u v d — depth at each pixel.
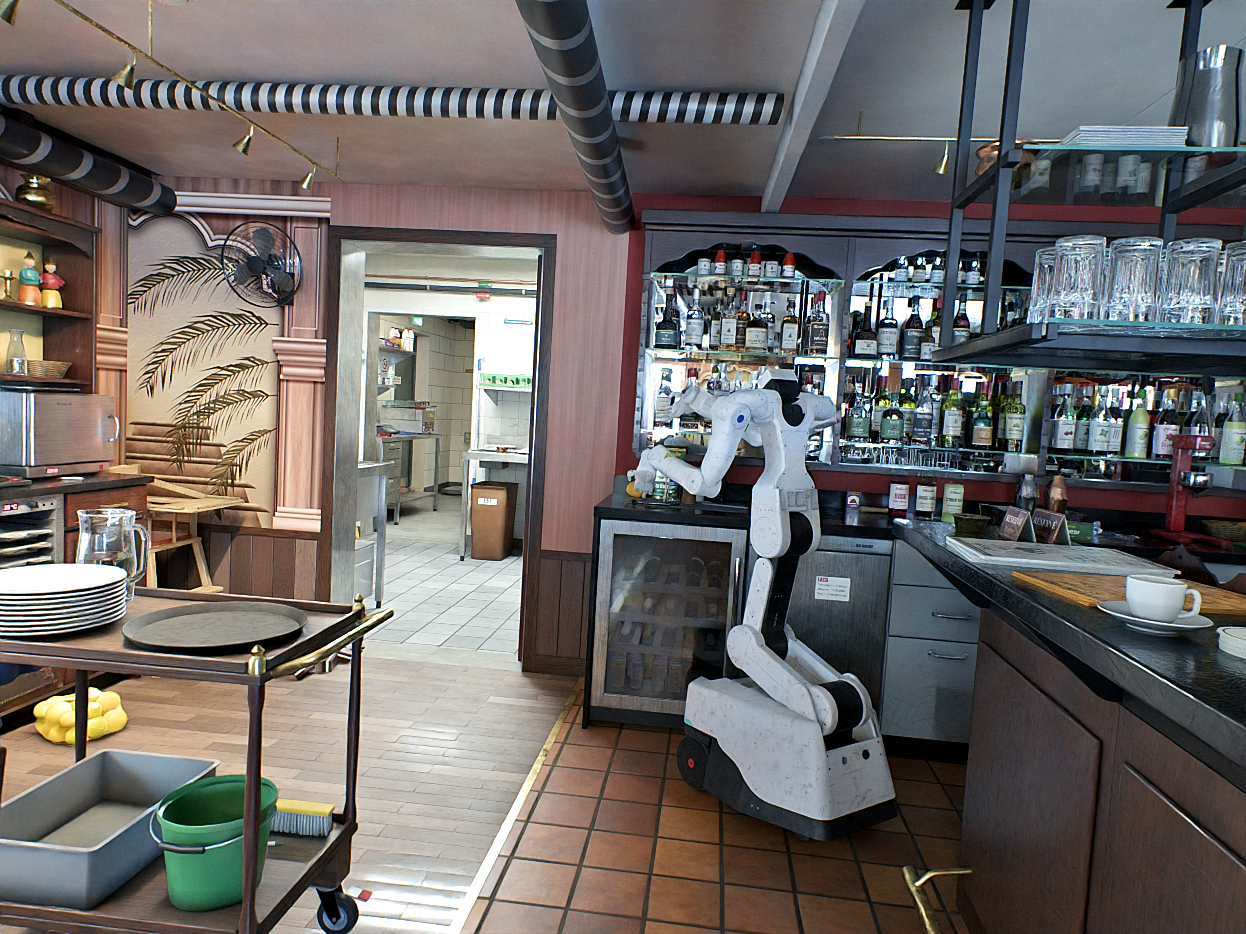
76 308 3.498
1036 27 2.020
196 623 1.795
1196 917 1.091
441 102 2.569
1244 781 1.029
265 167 3.714
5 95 2.740
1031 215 3.559
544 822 2.548
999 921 1.756
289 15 2.194
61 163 3.298
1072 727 1.472
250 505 4.054
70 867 1.609
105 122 3.221
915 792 2.914
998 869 1.778
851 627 3.169
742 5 1.988
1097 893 1.373
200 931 1.552
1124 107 2.478
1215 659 0.891
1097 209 3.528
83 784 1.961
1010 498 3.647
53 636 1.666
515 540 7.210
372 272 7.194
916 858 2.474
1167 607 0.988
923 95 2.464
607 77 2.463
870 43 2.148
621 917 2.099
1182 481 3.217
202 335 4.022
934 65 2.258
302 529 4.032
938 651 3.119
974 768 1.965
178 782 2.006
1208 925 1.066
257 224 3.953
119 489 3.360
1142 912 1.218
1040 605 1.119
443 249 3.971
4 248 3.317
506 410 7.141
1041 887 1.561
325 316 3.946
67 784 1.913
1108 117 2.561
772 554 2.718
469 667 3.968
